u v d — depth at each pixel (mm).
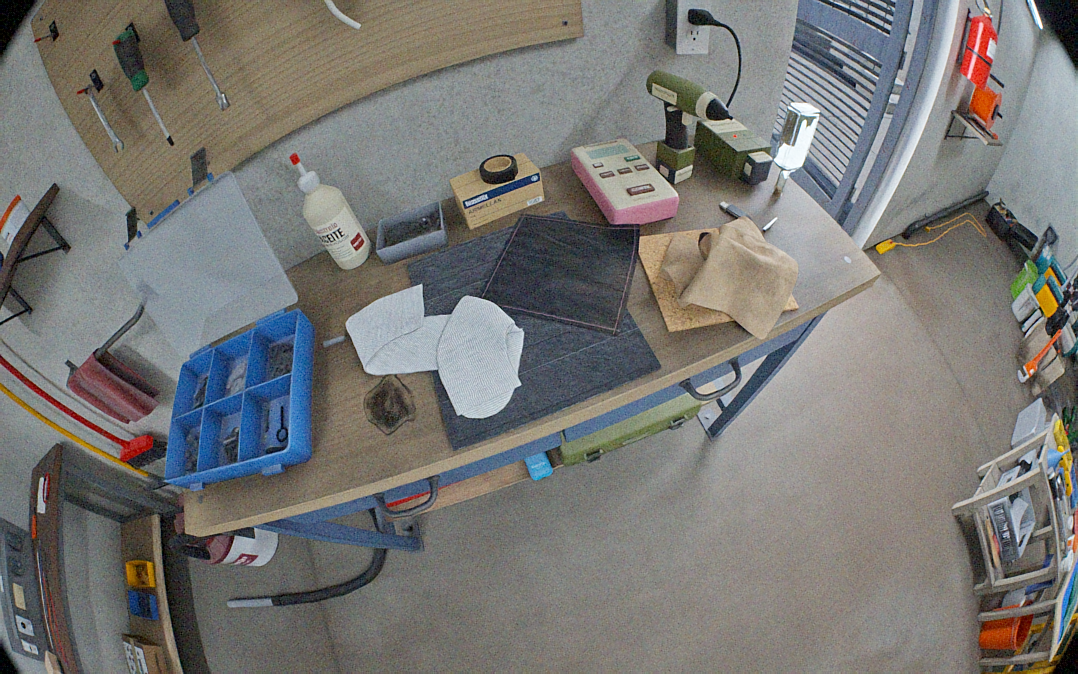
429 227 576
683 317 442
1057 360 565
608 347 436
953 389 1028
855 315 1312
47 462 484
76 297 374
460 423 412
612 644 897
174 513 788
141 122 264
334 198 473
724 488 1088
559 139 623
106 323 469
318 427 436
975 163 1120
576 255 511
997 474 662
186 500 397
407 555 1108
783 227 505
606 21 445
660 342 435
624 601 963
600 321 453
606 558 1040
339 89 405
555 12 406
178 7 158
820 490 1010
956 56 432
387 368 462
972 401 965
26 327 286
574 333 451
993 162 1193
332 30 328
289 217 551
